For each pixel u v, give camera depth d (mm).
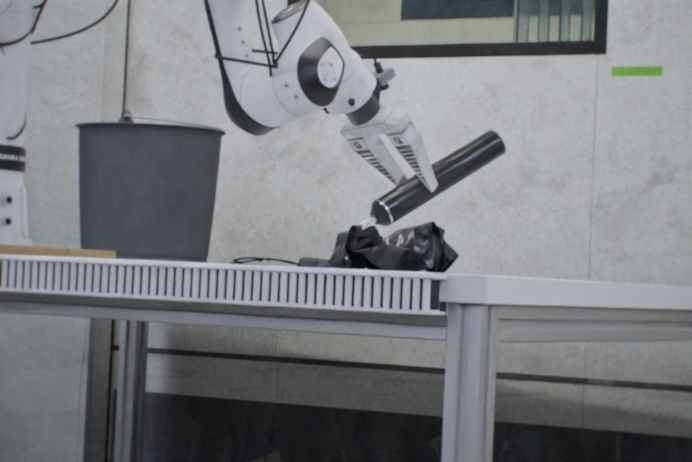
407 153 2827
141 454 3836
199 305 2225
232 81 2730
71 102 3979
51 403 3964
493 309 2039
